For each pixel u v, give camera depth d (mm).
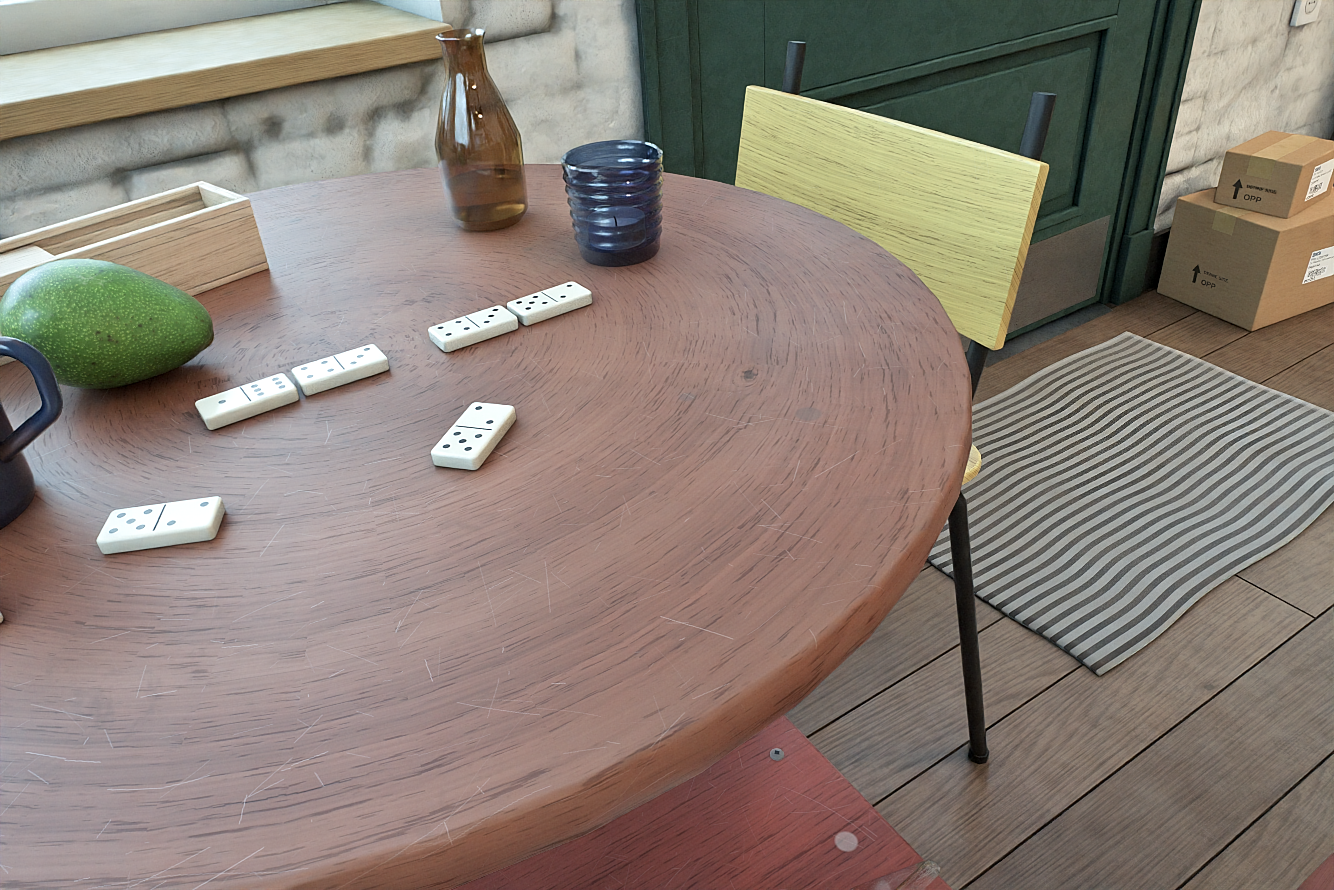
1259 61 2150
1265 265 2003
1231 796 1154
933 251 909
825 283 612
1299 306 2110
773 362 532
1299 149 2017
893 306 580
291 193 829
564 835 319
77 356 516
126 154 1048
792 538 407
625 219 679
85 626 389
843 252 651
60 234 646
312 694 351
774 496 431
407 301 630
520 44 1236
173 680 361
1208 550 1502
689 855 615
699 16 1356
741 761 672
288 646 372
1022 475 1696
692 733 328
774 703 349
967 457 467
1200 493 1624
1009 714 1278
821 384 510
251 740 335
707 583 387
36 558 428
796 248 662
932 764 1218
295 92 1111
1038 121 813
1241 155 2021
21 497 455
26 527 448
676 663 352
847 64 1534
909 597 1468
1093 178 2008
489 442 471
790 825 628
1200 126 2147
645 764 322
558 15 1250
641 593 384
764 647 356
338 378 537
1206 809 1142
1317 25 2228
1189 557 1491
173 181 1082
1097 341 2083
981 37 1668
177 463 485
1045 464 1719
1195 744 1218
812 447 462
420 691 349
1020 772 1199
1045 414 1849
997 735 1248
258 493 459
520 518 430
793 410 490
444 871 302
